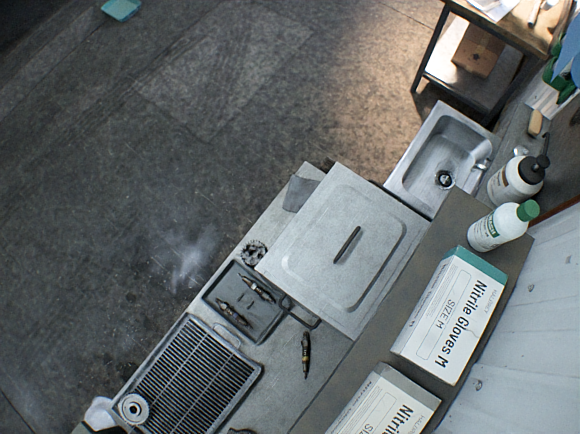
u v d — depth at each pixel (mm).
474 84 2212
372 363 649
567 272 564
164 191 2195
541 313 568
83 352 1797
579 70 593
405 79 2510
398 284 710
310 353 1057
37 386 1697
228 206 2153
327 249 900
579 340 421
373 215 933
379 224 923
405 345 594
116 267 2003
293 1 2842
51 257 2020
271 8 2811
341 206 944
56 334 1831
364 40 2659
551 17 1645
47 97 2517
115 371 1762
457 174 1407
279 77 2524
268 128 2360
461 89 2195
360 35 2680
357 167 2243
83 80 2568
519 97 1949
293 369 1038
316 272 877
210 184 2210
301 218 936
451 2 1678
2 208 2150
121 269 1999
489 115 2146
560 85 1079
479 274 640
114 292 1944
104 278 1976
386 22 2739
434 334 600
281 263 891
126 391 990
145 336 1847
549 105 1290
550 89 1380
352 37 2672
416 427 534
